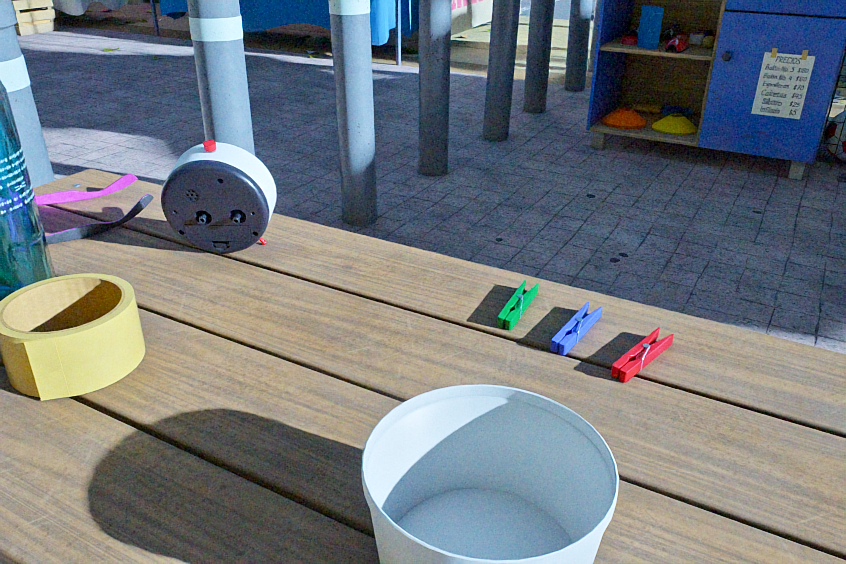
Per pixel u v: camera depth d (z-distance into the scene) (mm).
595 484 356
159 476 428
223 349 548
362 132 2266
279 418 476
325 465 436
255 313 597
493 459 407
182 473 430
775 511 405
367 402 491
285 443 454
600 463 351
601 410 485
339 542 384
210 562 372
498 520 394
